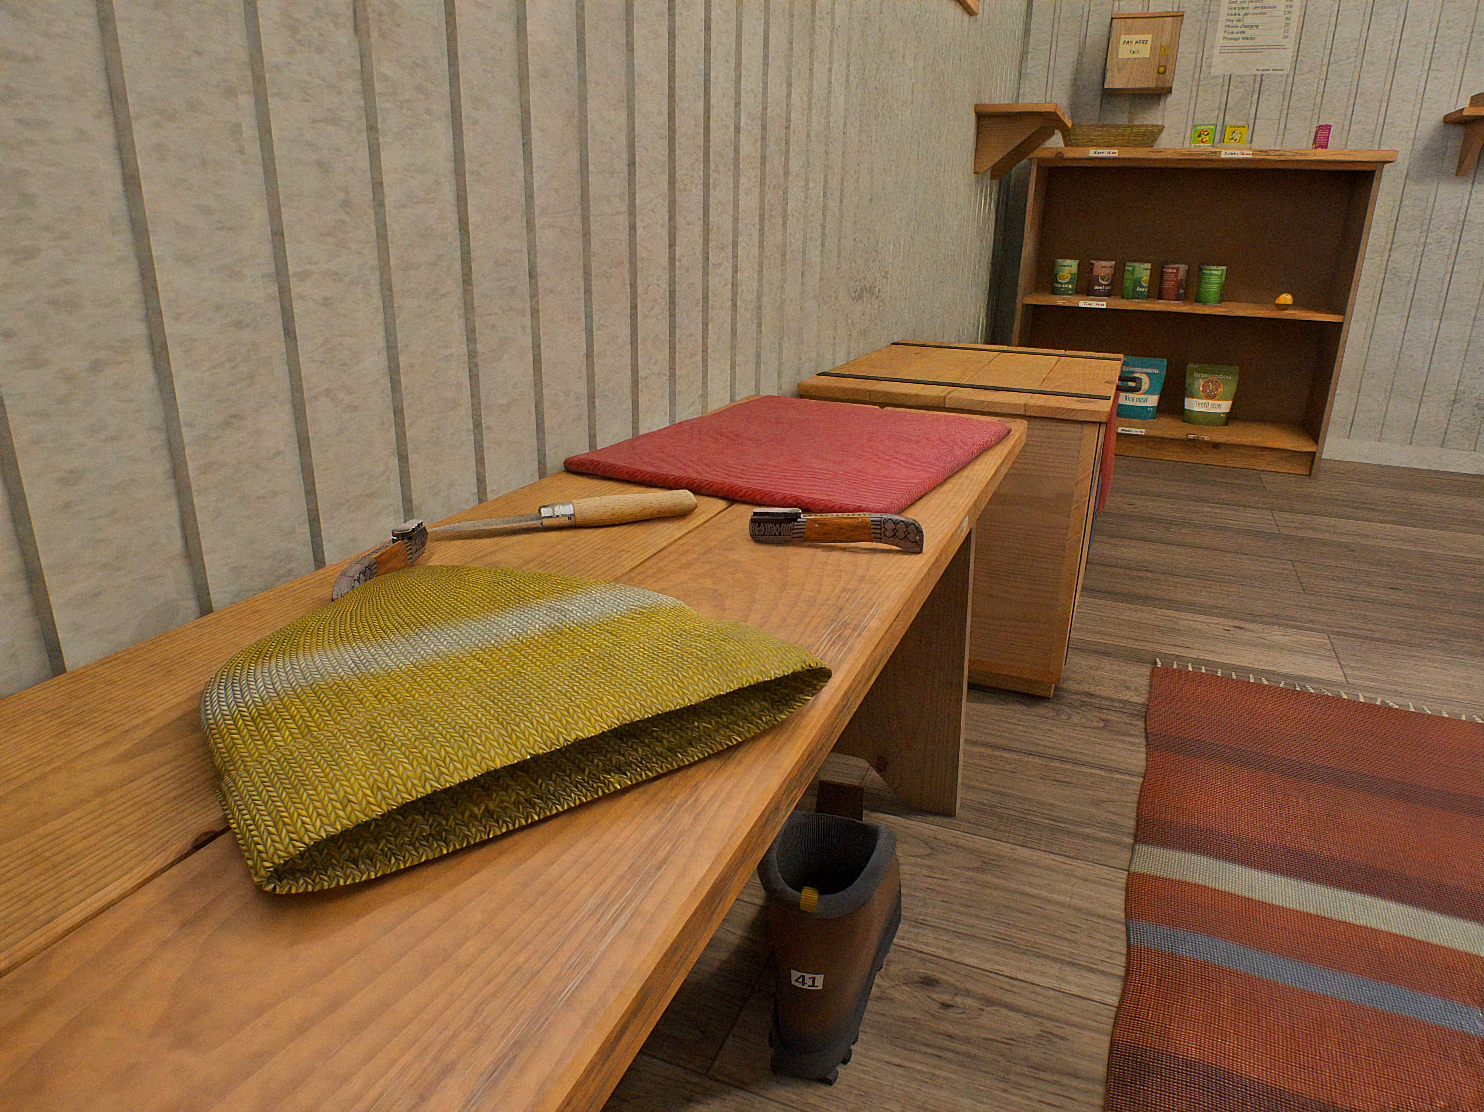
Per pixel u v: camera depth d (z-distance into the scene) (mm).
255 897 300
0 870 308
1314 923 944
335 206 578
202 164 493
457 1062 243
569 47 775
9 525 437
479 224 705
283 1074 238
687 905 304
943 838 1081
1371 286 2806
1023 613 1352
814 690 411
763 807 359
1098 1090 764
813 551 632
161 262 480
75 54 426
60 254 433
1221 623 1695
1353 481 2711
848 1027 785
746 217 1159
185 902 297
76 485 456
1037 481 1289
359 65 587
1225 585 1879
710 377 1129
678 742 377
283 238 547
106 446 467
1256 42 2729
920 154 1924
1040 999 856
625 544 637
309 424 585
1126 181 2956
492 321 736
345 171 581
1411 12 2577
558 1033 253
